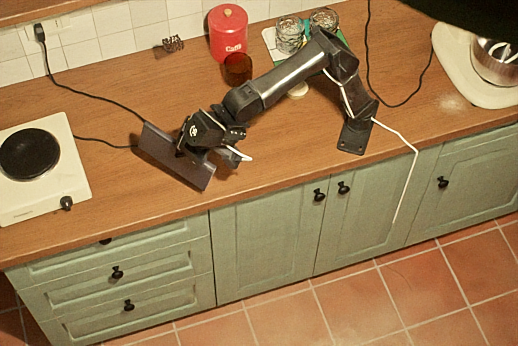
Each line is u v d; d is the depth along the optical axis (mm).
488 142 2294
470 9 395
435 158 2262
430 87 2150
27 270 2018
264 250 2403
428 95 2135
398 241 2714
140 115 2067
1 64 2061
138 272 2242
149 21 2118
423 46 2229
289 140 2050
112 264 2145
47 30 2005
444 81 2162
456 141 2220
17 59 2067
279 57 2198
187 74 2164
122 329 2556
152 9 2084
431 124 2083
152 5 2071
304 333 2704
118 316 2459
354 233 2526
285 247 2439
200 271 2374
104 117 2083
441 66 2190
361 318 2735
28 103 2106
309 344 2682
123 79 2152
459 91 2127
